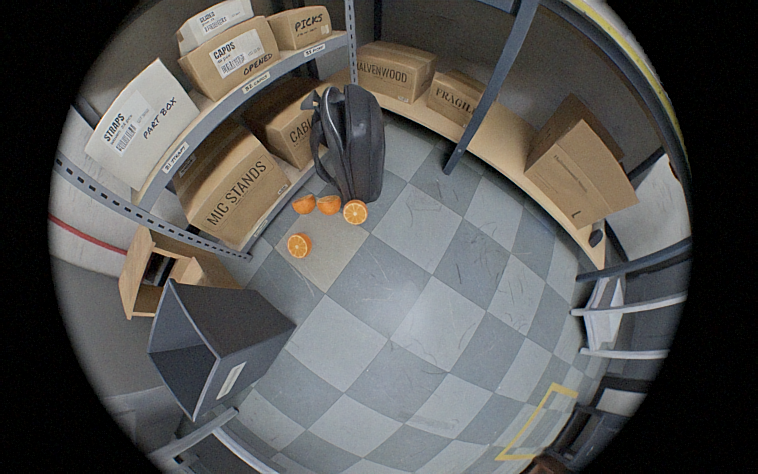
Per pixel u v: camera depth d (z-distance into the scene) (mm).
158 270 554
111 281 233
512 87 709
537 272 684
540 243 734
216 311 338
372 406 515
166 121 200
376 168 568
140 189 208
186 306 250
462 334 614
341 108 608
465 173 864
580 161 372
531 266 696
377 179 634
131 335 210
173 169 257
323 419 484
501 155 670
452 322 633
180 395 168
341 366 579
